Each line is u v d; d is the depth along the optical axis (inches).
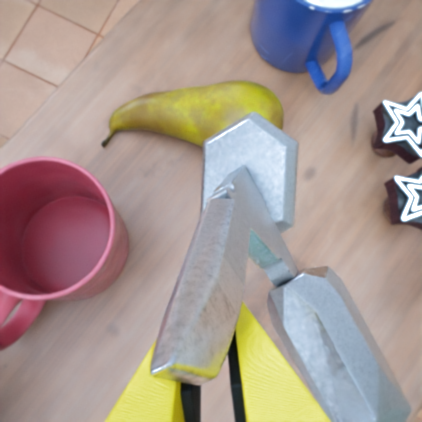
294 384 2.88
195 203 14.93
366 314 14.84
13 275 12.30
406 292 15.08
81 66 15.36
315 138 15.67
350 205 15.39
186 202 14.91
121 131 15.10
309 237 15.09
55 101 15.06
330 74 16.11
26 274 13.68
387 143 14.08
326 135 15.72
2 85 54.75
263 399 2.77
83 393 13.68
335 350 5.93
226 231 4.10
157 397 2.92
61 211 14.34
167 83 15.51
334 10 12.32
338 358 5.93
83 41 56.57
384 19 16.66
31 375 13.63
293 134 15.62
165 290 14.39
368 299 14.93
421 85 16.36
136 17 15.80
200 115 13.42
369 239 15.26
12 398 13.48
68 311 14.02
